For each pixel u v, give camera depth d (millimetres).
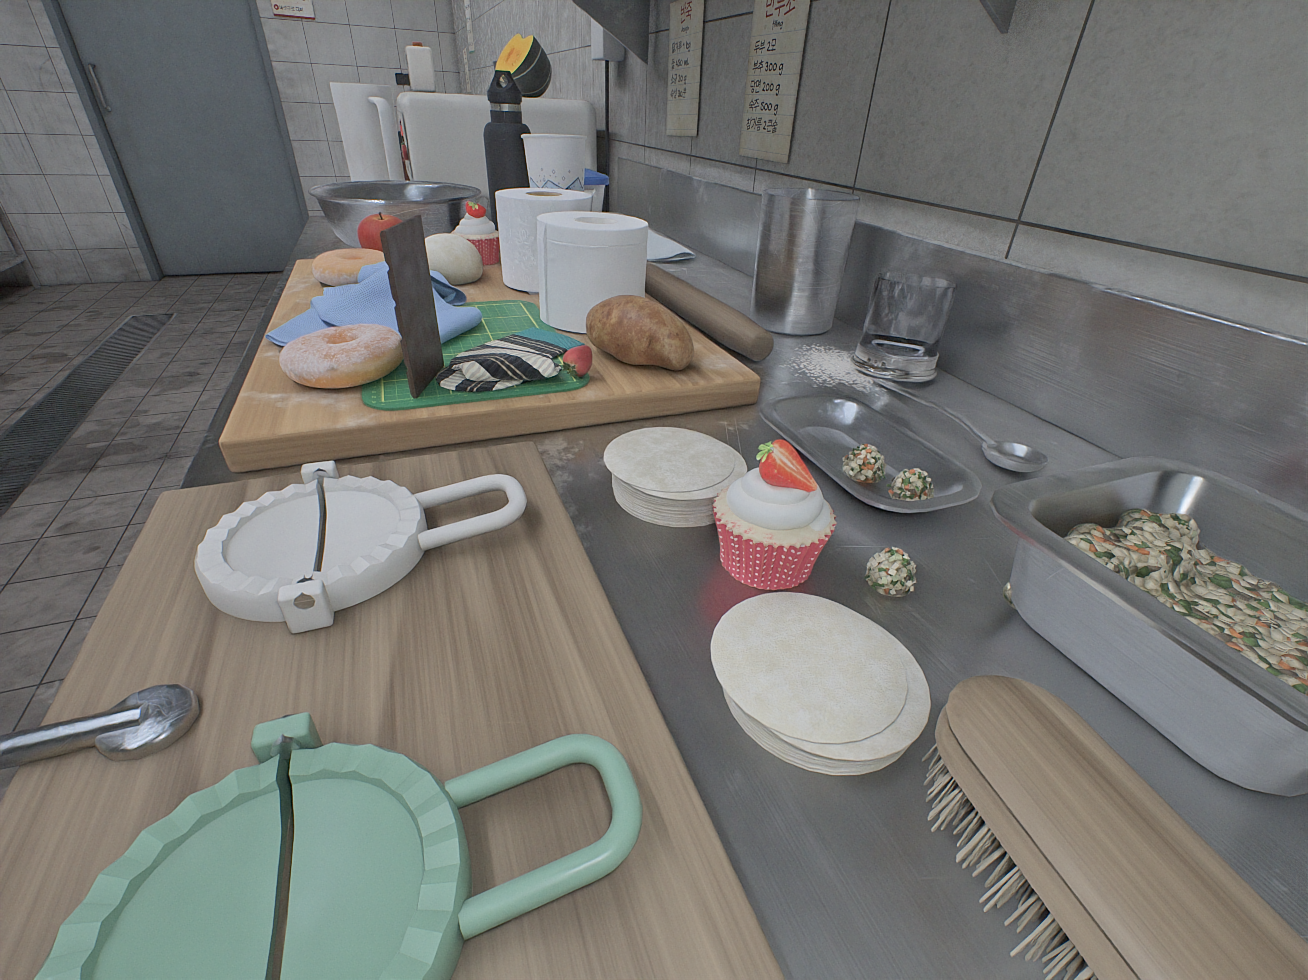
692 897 191
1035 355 549
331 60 3618
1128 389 482
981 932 202
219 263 3995
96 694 245
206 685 251
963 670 298
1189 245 449
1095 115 493
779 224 674
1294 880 221
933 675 295
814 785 244
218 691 249
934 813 230
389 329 508
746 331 634
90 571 1565
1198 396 439
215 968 167
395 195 1092
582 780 223
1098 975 167
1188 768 258
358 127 1105
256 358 528
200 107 3575
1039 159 541
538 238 599
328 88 3679
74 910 169
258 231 3983
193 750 226
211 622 280
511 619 290
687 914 187
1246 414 415
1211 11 415
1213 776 255
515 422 475
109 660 259
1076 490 325
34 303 3372
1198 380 437
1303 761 221
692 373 540
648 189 1304
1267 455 408
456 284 755
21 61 3175
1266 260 410
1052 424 547
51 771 217
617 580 344
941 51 614
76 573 1556
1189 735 252
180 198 3754
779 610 306
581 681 261
